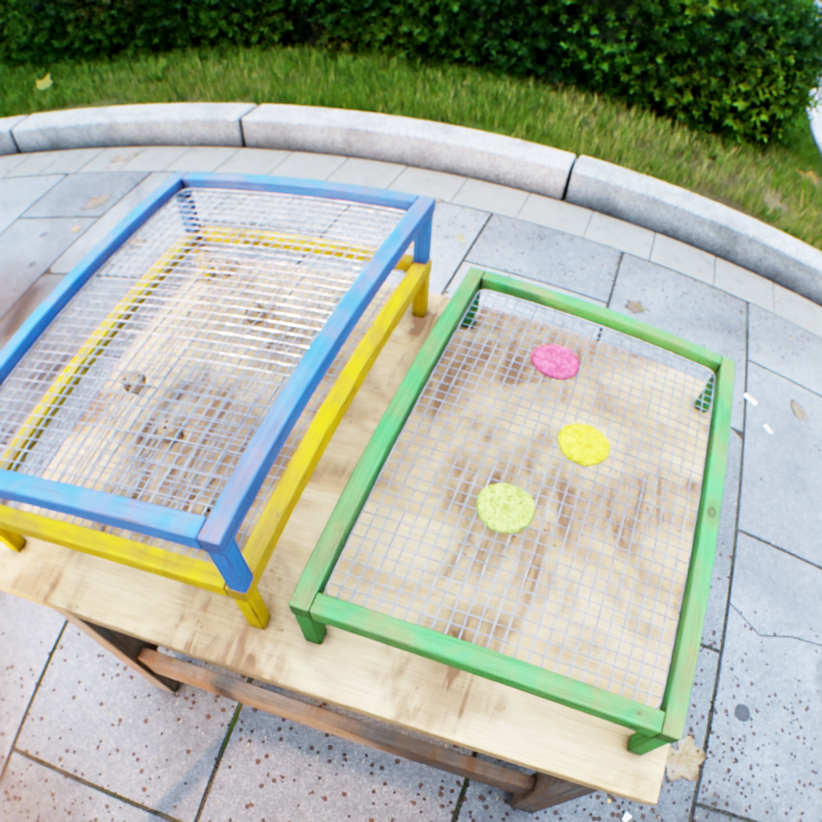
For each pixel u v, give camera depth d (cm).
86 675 93.1
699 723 102.1
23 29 124.3
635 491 58.4
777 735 103.2
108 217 126.3
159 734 92.1
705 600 46.8
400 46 148.0
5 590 49.9
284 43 151.0
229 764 92.2
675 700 44.2
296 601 43.2
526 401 60.1
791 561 113.7
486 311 63.6
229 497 36.1
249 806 90.9
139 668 80.7
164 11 127.1
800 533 116.1
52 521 42.9
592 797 96.8
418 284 54.4
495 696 51.2
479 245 131.0
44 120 128.2
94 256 41.9
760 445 121.6
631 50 127.6
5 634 93.1
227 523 35.6
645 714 43.7
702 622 46.2
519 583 54.2
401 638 43.2
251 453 37.1
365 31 139.2
